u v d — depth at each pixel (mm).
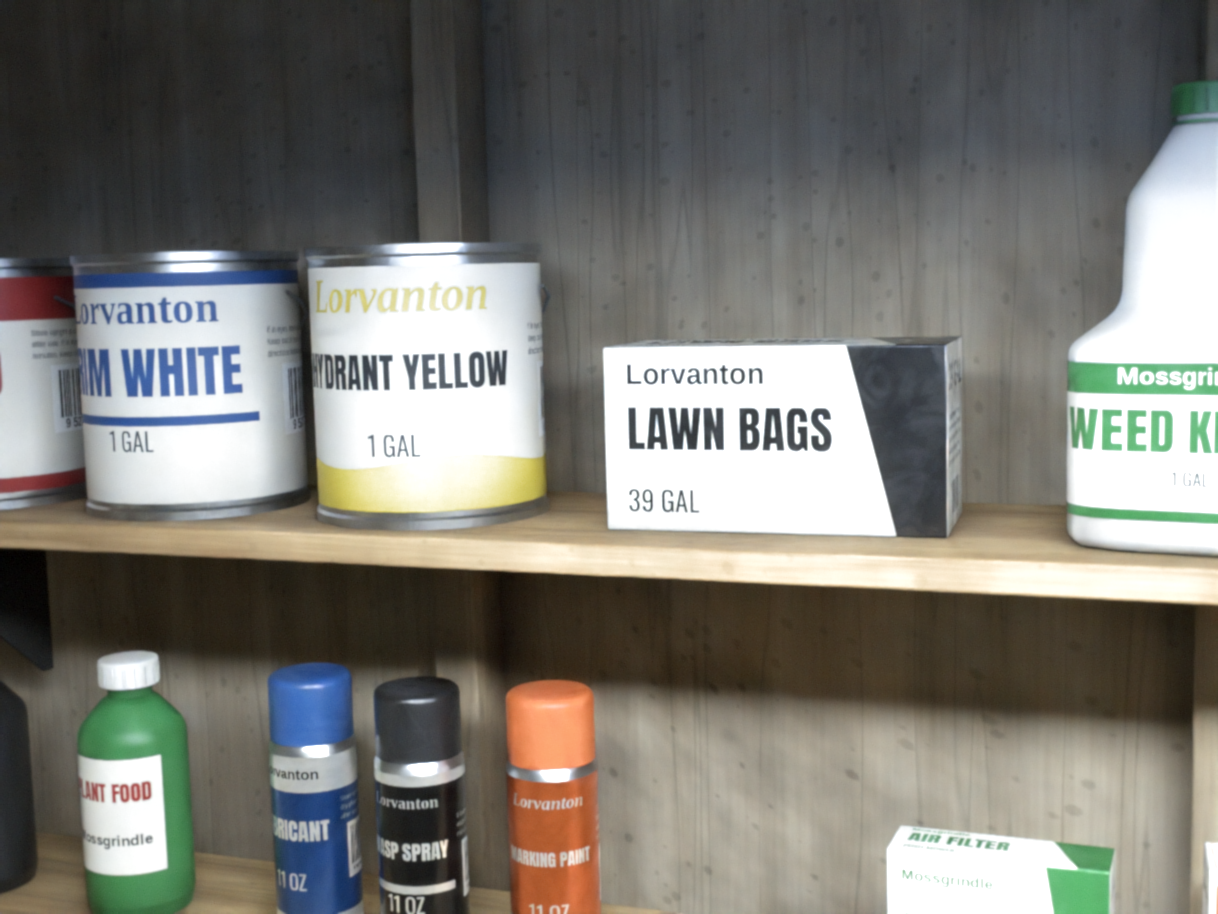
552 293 1266
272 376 1152
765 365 990
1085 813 1165
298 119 1328
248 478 1141
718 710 1257
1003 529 998
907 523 975
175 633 1435
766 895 1262
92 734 1226
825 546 953
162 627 1439
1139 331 897
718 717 1258
